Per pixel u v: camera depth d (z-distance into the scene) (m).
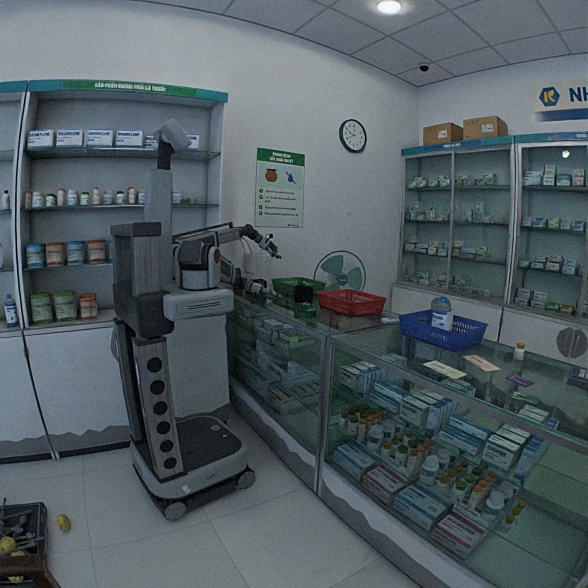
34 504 1.119
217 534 1.282
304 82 2.423
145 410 1.218
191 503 1.364
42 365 1.457
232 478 1.553
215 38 1.957
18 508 1.054
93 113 1.634
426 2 1.650
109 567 0.966
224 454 1.536
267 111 2.310
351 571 1.105
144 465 1.369
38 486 1.302
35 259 1.436
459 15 1.719
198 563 1.099
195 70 1.948
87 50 1.512
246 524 1.365
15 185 1.278
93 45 1.522
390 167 3.091
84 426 1.626
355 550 1.222
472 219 2.630
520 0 1.349
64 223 1.683
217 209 1.992
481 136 2.394
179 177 2.037
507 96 2.345
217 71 2.033
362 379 1.260
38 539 0.925
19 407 1.390
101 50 1.563
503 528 0.740
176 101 1.858
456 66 2.513
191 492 1.361
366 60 2.664
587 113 1.787
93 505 1.300
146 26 1.673
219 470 1.461
